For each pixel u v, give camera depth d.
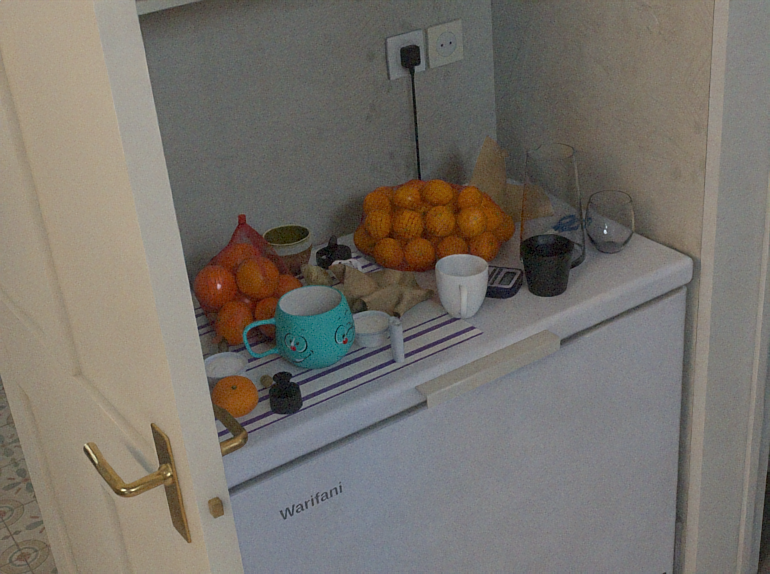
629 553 2.195
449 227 1.983
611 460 2.054
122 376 1.364
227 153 2.070
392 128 2.256
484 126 2.386
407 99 2.250
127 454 1.418
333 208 2.246
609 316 1.902
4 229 1.621
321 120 2.157
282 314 1.696
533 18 2.182
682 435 2.215
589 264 1.980
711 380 2.112
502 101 2.355
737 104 1.868
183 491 1.263
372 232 2.004
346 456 1.686
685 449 2.222
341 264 1.872
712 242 1.972
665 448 2.135
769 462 2.679
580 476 2.020
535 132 2.295
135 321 1.193
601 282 1.918
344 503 1.719
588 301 1.868
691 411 2.169
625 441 2.057
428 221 1.986
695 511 2.259
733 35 1.802
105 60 1.001
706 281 2.017
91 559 1.933
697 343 2.091
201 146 2.036
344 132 2.196
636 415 2.047
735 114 1.874
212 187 2.079
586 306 1.862
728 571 2.399
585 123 2.154
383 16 2.150
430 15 2.208
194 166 2.043
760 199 1.995
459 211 2.061
